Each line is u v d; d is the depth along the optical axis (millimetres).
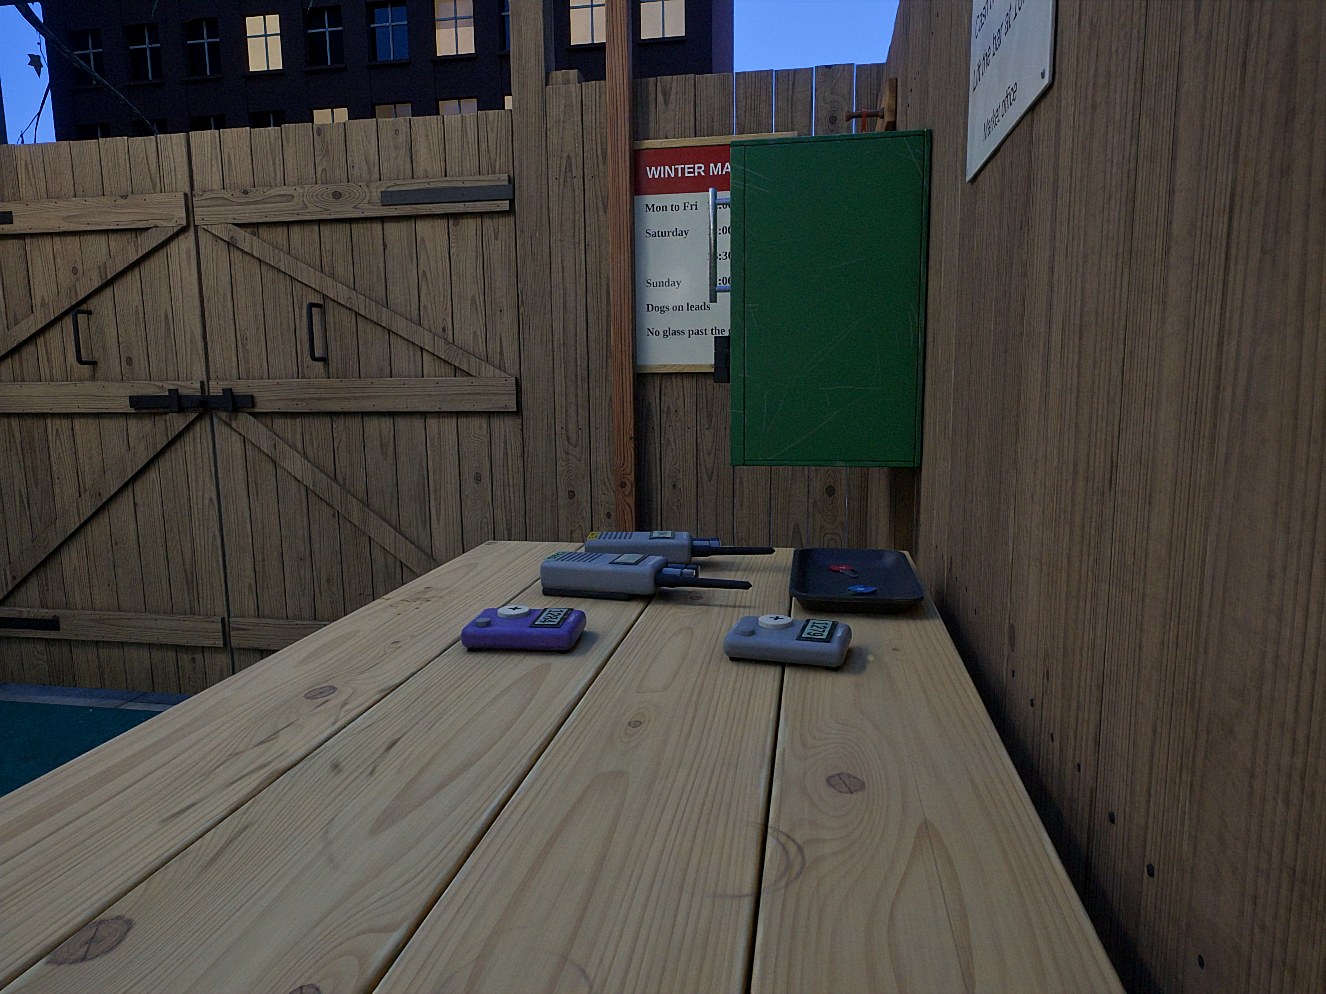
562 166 2405
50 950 332
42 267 2772
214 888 367
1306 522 252
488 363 2538
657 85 2329
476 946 328
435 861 385
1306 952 249
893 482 1602
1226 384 303
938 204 1042
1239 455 293
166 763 486
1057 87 529
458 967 317
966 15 869
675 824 414
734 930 336
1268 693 272
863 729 520
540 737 514
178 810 433
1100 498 436
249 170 2597
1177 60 352
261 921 344
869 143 1126
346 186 2526
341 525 2711
